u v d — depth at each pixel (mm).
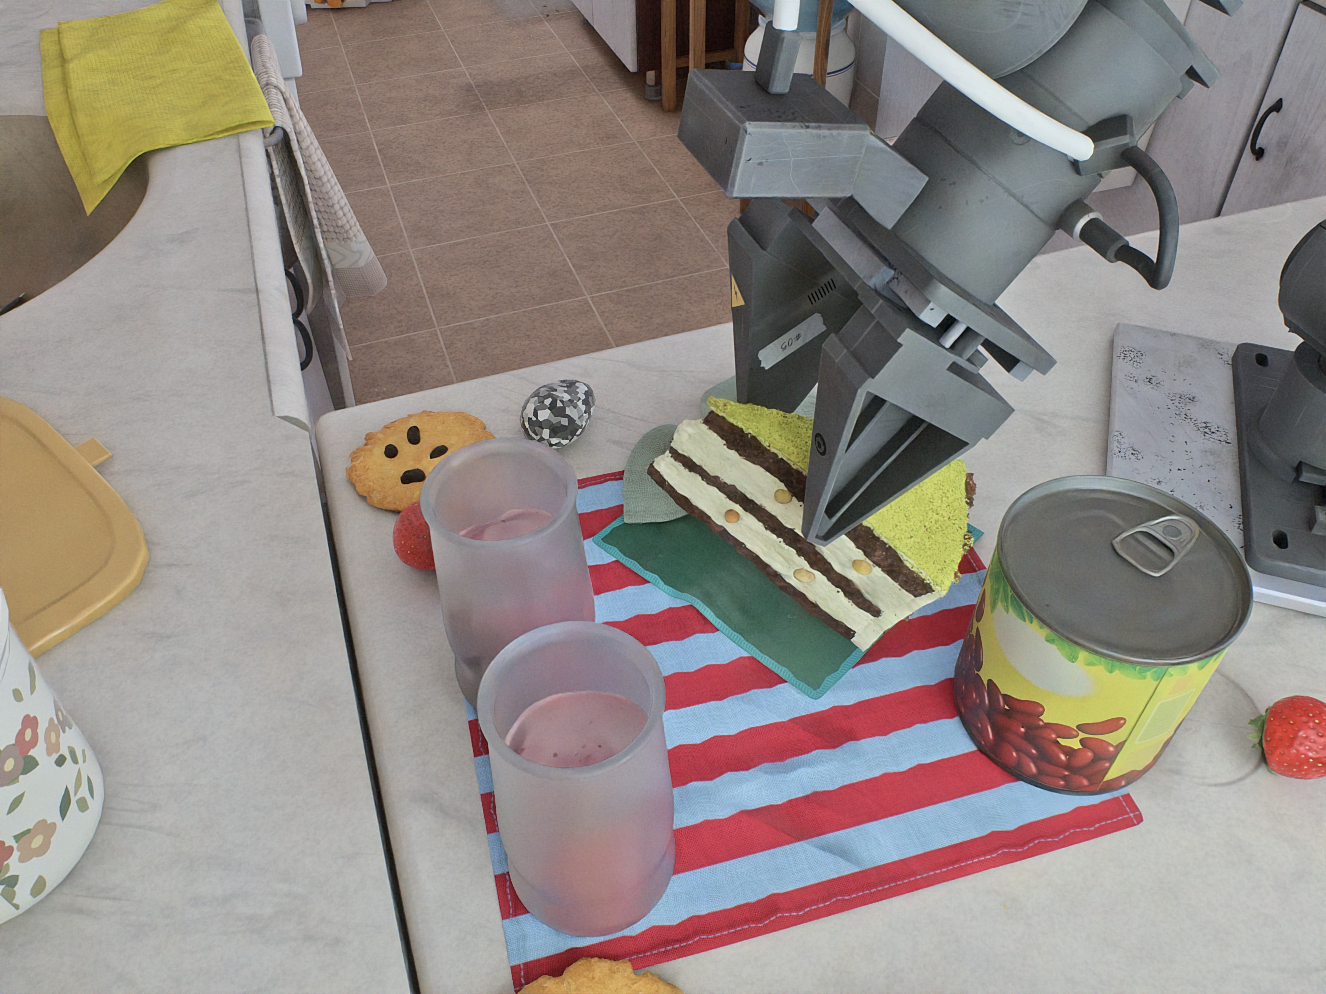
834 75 2216
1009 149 319
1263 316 686
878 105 2247
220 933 401
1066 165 321
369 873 419
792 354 414
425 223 2520
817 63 2137
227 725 469
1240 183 1390
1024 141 318
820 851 423
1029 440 600
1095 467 584
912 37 270
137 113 914
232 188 823
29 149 985
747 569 530
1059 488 437
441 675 488
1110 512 427
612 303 2269
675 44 2812
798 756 455
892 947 396
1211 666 384
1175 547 410
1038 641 391
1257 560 511
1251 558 514
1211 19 1362
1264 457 553
